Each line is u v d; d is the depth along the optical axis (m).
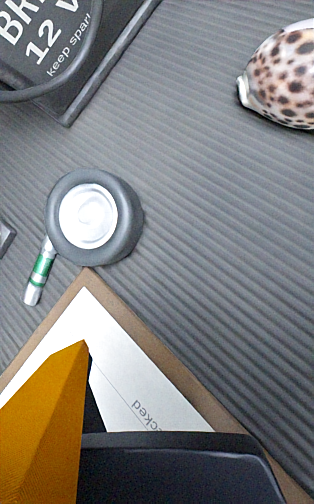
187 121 0.241
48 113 0.292
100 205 0.220
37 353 0.250
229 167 0.220
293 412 0.176
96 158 0.270
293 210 0.197
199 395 0.195
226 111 0.229
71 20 0.229
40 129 0.306
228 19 0.244
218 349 0.199
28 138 0.311
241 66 0.232
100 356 0.227
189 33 0.256
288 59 0.177
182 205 0.229
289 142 0.206
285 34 0.185
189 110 0.242
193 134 0.237
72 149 0.284
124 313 0.227
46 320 0.254
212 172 0.224
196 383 0.197
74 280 0.251
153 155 0.247
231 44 0.239
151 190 0.242
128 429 0.208
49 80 0.235
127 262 0.238
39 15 0.209
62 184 0.228
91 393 0.081
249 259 0.202
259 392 0.185
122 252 0.205
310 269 0.187
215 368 0.197
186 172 0.233
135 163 0.253
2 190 0.311
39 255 0.261
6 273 0.287
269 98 0.188
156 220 0.235
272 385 0.183
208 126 0.233
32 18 0.207
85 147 0.278
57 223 0.227
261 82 0.189
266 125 0.215
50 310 0.255
